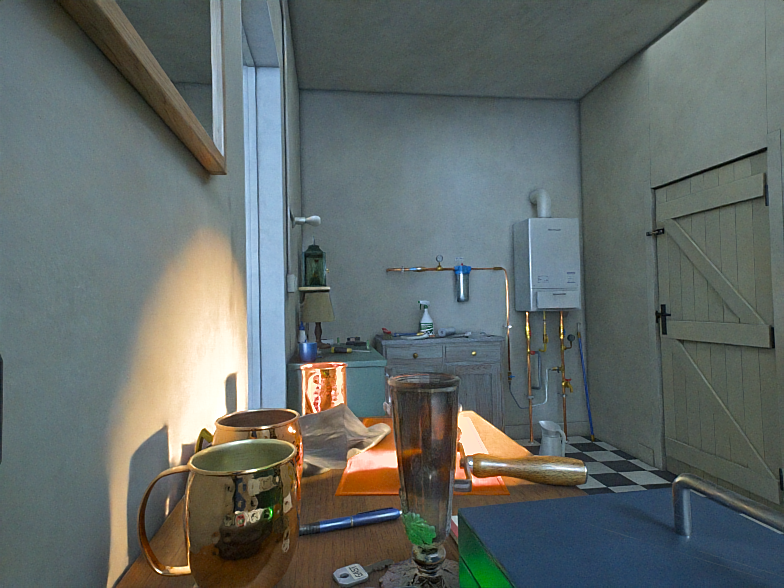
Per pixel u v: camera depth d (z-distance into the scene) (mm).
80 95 339
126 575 389
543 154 3811
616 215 3394
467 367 3237
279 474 358
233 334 866
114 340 383
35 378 281
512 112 3784
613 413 3475
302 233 3523
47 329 293
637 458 3225
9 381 259
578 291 3456
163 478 492
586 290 3792
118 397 389
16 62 271
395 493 532
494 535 256
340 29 2805
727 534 256
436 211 3673
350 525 455
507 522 271
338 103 3591
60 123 313
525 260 3522
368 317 3573
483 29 2839
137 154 438
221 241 780
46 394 291
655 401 3030
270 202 1938
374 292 3585
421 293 3636
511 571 223
